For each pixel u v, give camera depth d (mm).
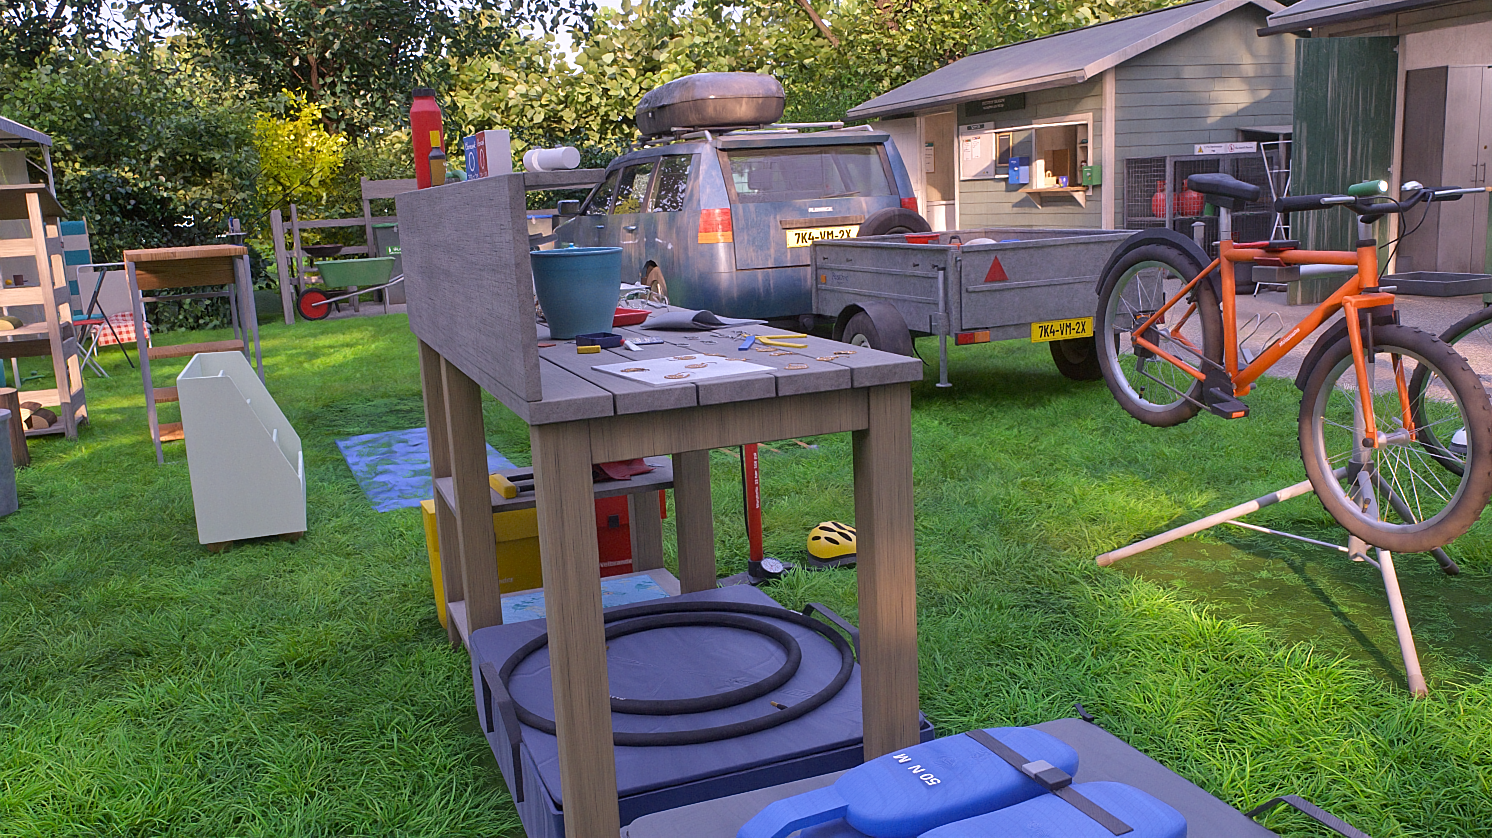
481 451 2608
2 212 6406
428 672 2931
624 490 2813
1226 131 13531
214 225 12869
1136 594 3187
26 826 2211
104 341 10443
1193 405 3209
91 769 2492
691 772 1934
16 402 5718
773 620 2599
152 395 5565
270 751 2505
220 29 17538
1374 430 2635
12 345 6617
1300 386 2883
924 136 16704
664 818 1594
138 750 2566
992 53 17291
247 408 4030
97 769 2443
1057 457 4752
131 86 13728
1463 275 2895
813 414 1807
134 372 9145
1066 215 13792
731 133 9631
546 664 2419
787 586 3383
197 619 3378
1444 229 10544
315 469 5390
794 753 1987
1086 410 5511
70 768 2485
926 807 1427
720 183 7905
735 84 8328
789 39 21833
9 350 6616
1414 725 2394
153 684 3005
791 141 8057
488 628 2644
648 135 9396
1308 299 9708
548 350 2200
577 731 1748
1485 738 2285
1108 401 5911
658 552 3255
